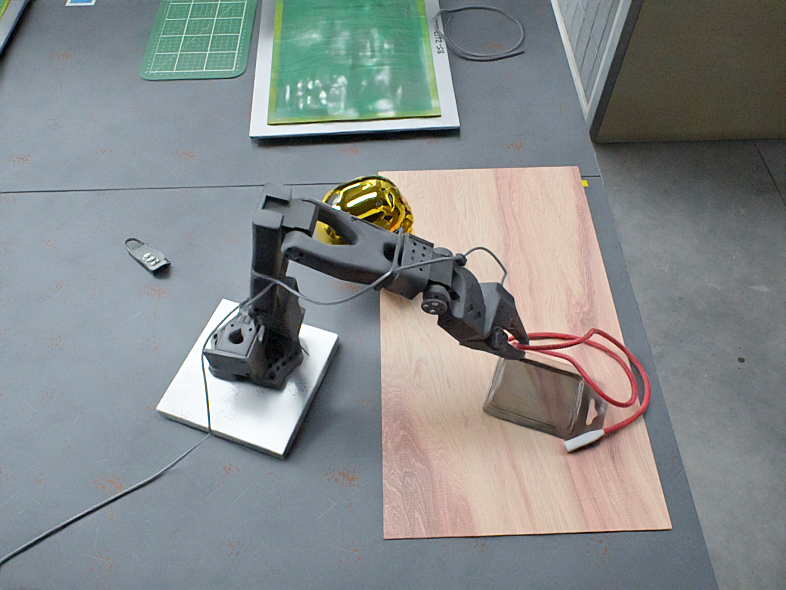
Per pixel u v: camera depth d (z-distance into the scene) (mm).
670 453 676
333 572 612
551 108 983
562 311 772
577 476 659
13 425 698
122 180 904
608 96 1706
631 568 612
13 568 616
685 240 1647
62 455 679
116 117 978
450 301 572
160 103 996
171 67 1042
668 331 1495
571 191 882
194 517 642
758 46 1587
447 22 1102
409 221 716
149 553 623
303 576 610
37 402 713
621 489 652
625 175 1777
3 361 743
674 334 1490
